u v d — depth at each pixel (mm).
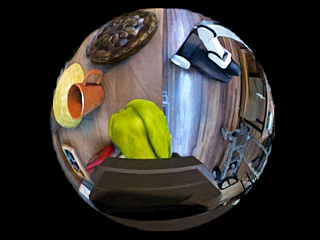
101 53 157
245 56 698
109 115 231
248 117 999
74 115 149
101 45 149
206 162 1409
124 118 114
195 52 763
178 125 1204
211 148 1316
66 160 309
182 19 707
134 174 65
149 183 55
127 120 113
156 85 207
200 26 342
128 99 217
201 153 1344
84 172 305
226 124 1188
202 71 892
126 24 128
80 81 182
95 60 158
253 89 777
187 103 1115
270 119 439
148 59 187
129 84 206
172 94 1086
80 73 178
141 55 184
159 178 62
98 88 183
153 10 117
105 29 124
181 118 1175
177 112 1152
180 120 1183
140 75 199
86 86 142
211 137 1254
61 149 283
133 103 128
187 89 1063
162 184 54
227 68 699
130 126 110
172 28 794
